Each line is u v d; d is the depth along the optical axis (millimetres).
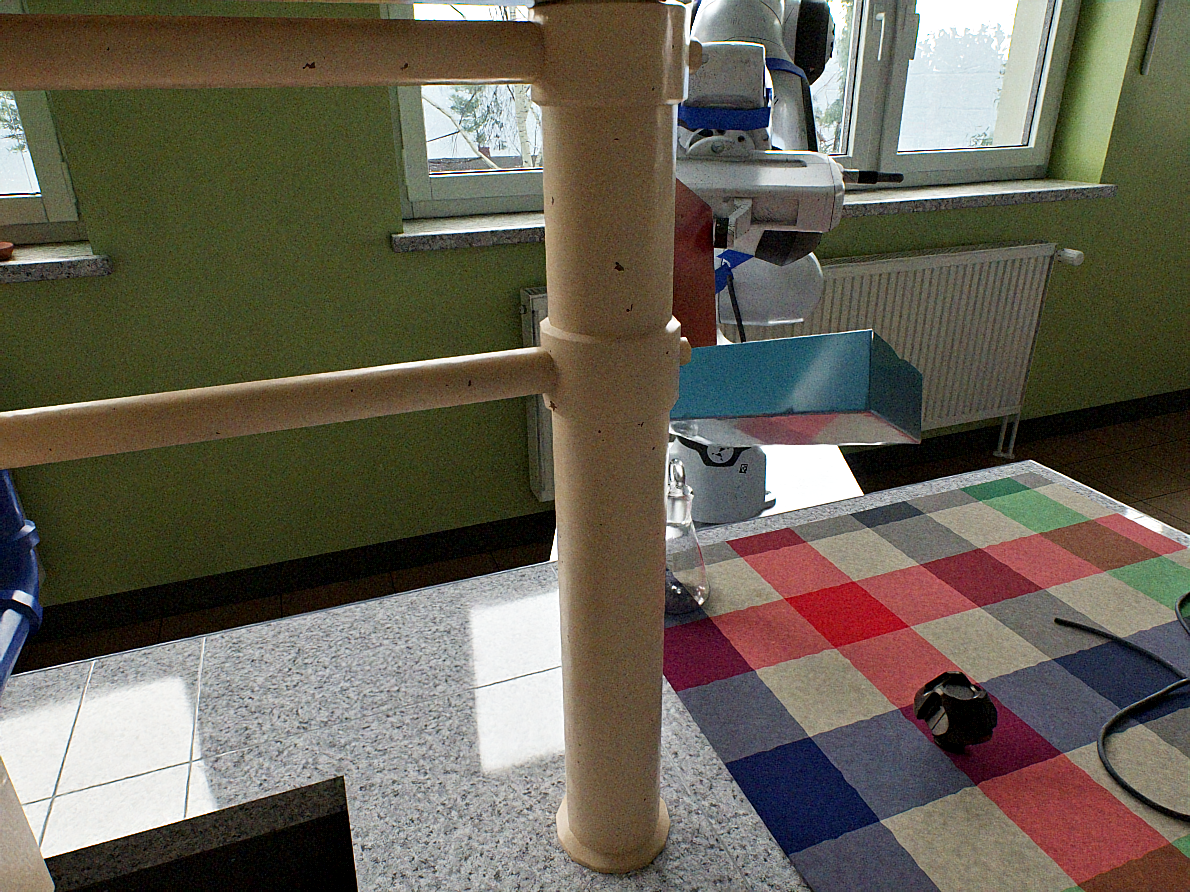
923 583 718
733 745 545
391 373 333
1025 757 533
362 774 531
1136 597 695
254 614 2178
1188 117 2817
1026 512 834
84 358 1872
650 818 468
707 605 691
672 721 571
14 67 250
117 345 1887
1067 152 2877
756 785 514
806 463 1345
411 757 544
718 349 477
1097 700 581
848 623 666
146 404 304
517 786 520
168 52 261
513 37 298
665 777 525
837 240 2490
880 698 585
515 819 497
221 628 2123
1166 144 2828
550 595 714
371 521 2286
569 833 479
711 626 665
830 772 523
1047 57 2771
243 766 538
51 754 550
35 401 1870
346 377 328
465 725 570
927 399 2713
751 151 667
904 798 503
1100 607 683
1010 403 2859
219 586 2190
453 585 731
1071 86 2824
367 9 1812
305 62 277
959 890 446
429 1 295
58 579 2039
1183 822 485
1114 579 721
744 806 503
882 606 687
